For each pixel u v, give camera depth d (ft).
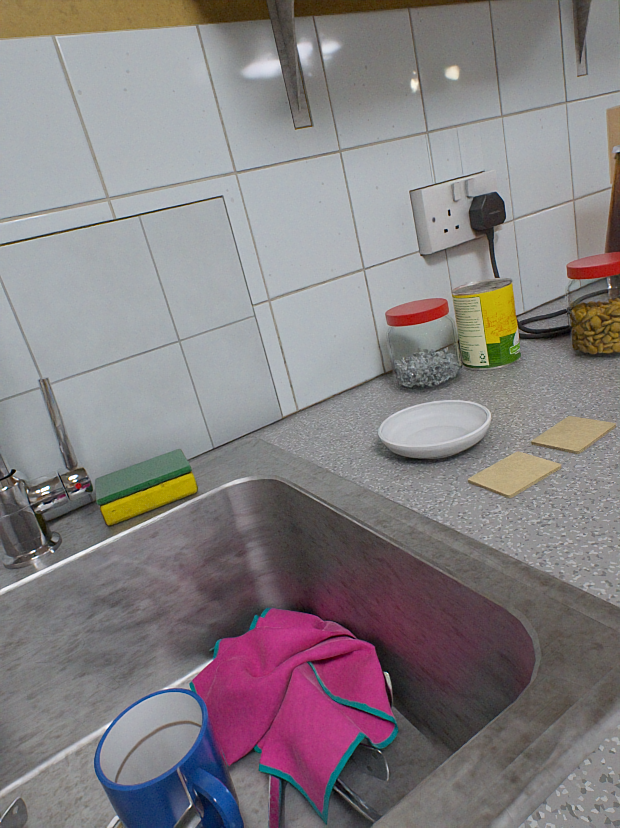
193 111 2.067
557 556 1.236
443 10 2.548
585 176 3.216
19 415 1.933
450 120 2.668
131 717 1.459
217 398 2.291
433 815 0.792
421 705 1.549
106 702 1.833
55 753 1.769
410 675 1.551
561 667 0.964
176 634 1.928
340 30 2.310
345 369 2.592
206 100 2.085
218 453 2.241
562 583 1.138
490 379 2.328
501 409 2.025
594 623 1.034
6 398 1.905
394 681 1.644
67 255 1.929
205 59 2.065
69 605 1.747
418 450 1.721
